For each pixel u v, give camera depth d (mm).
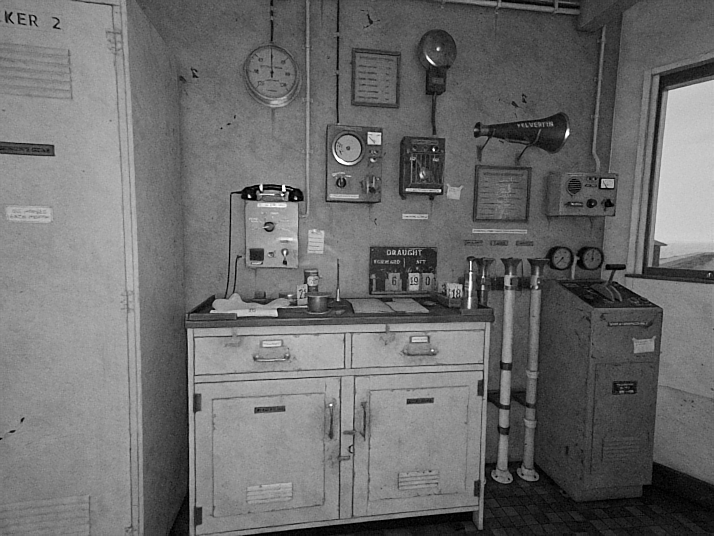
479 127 1764
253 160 1705
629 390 1684
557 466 1859
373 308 1513
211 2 1626
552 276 1985
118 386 1228
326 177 1658
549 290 1907
